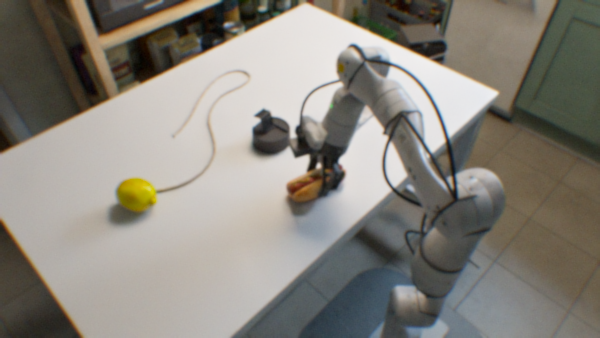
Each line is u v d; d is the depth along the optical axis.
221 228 0.988
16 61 1.541
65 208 1.027
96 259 0.934
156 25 1.366
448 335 1.286
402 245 1.849
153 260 0.933
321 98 1.303
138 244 0.960
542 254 1.819
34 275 1.755
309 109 1.269
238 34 1.649
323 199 1.044
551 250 1.832
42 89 1.656
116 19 1.301
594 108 1.971
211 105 1.271
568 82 1.994
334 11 1.991
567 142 2.206
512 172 2.128
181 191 1.061
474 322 1.623
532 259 1.803
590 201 2.007
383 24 2.841
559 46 1.941
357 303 1.354
